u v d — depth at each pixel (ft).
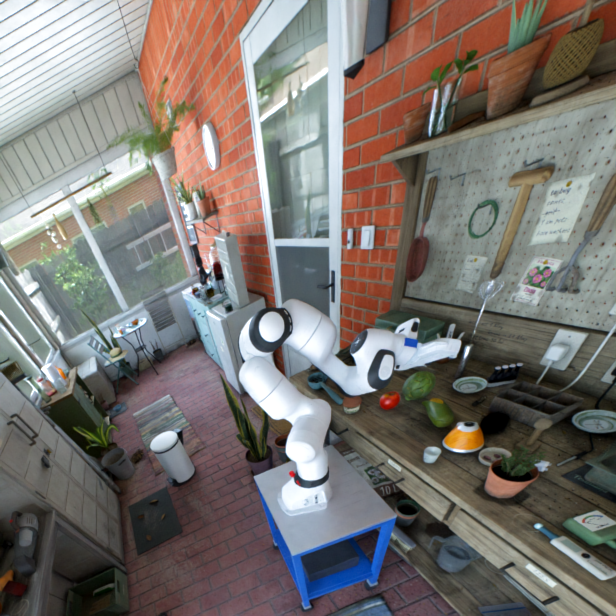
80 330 20.654
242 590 5.689
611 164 2.089
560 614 2.166
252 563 5.993
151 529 7.650
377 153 3.690
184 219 12.093
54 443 6.468
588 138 2.129
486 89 2.548
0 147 9.995
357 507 3.401
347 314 5.561
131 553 7.375
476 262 3.124
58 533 5.784
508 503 2.363
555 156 2.307
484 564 3.915
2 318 10.108
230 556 6.284
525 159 2.463
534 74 2.265
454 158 2.901
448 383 3.453
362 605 4.762
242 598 5.584
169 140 7.624
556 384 2.931
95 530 6.432
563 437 2.554
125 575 6.856
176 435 7.664
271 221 6.517
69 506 5.828
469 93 2.682
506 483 2.241
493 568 3.850
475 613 3.615
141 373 15.735
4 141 9.774
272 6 4.136
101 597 6.747
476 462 2.687
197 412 10.846
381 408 3.576
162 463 7.944
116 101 10.064
